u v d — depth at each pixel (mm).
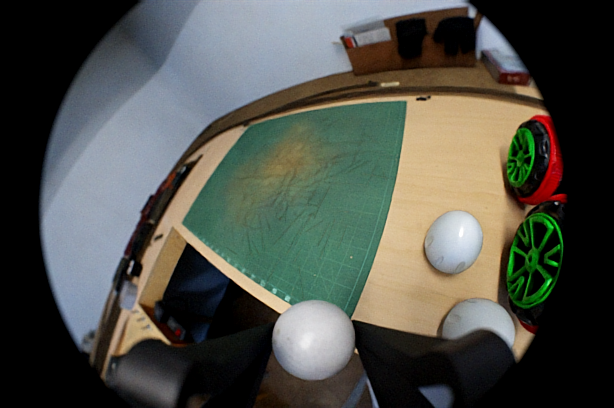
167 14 451
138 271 520
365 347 68
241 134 648
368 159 285
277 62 616
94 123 594
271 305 233
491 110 204
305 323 67
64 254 513
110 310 561
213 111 1081
